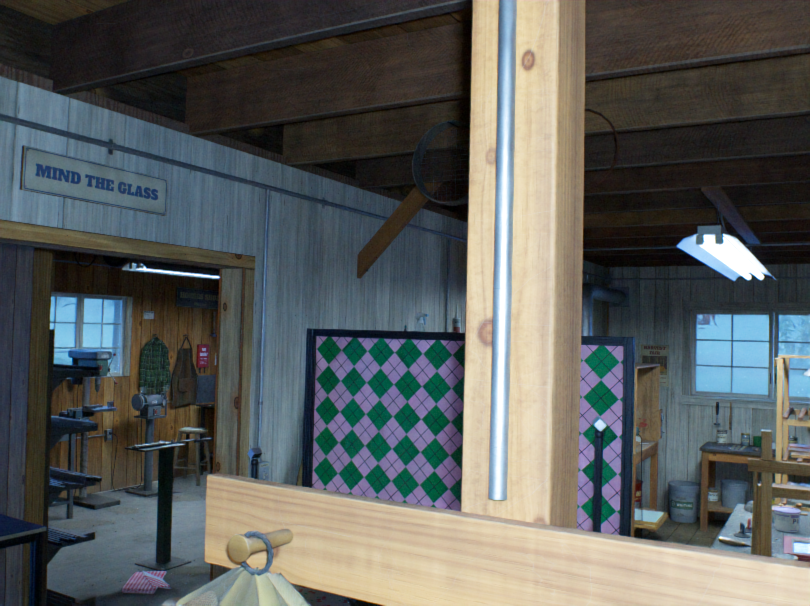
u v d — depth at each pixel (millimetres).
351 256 3973
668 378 7949
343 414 2947
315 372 3020
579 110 753
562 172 707
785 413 5416
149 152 2804
